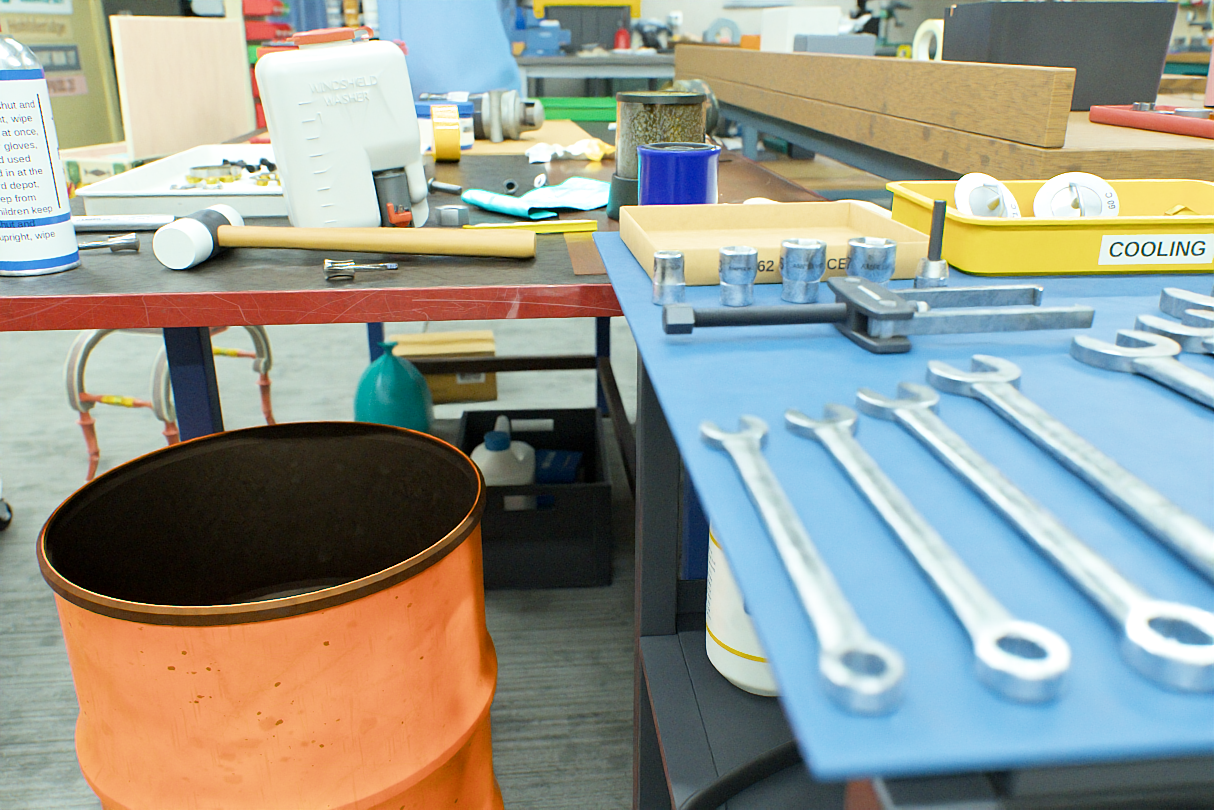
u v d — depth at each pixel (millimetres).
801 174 4099
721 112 2124
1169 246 582
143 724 770
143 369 3075
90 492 925
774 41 2170
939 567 252
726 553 272
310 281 779
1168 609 229
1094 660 225
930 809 239
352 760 803
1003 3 1110
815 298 525
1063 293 546
